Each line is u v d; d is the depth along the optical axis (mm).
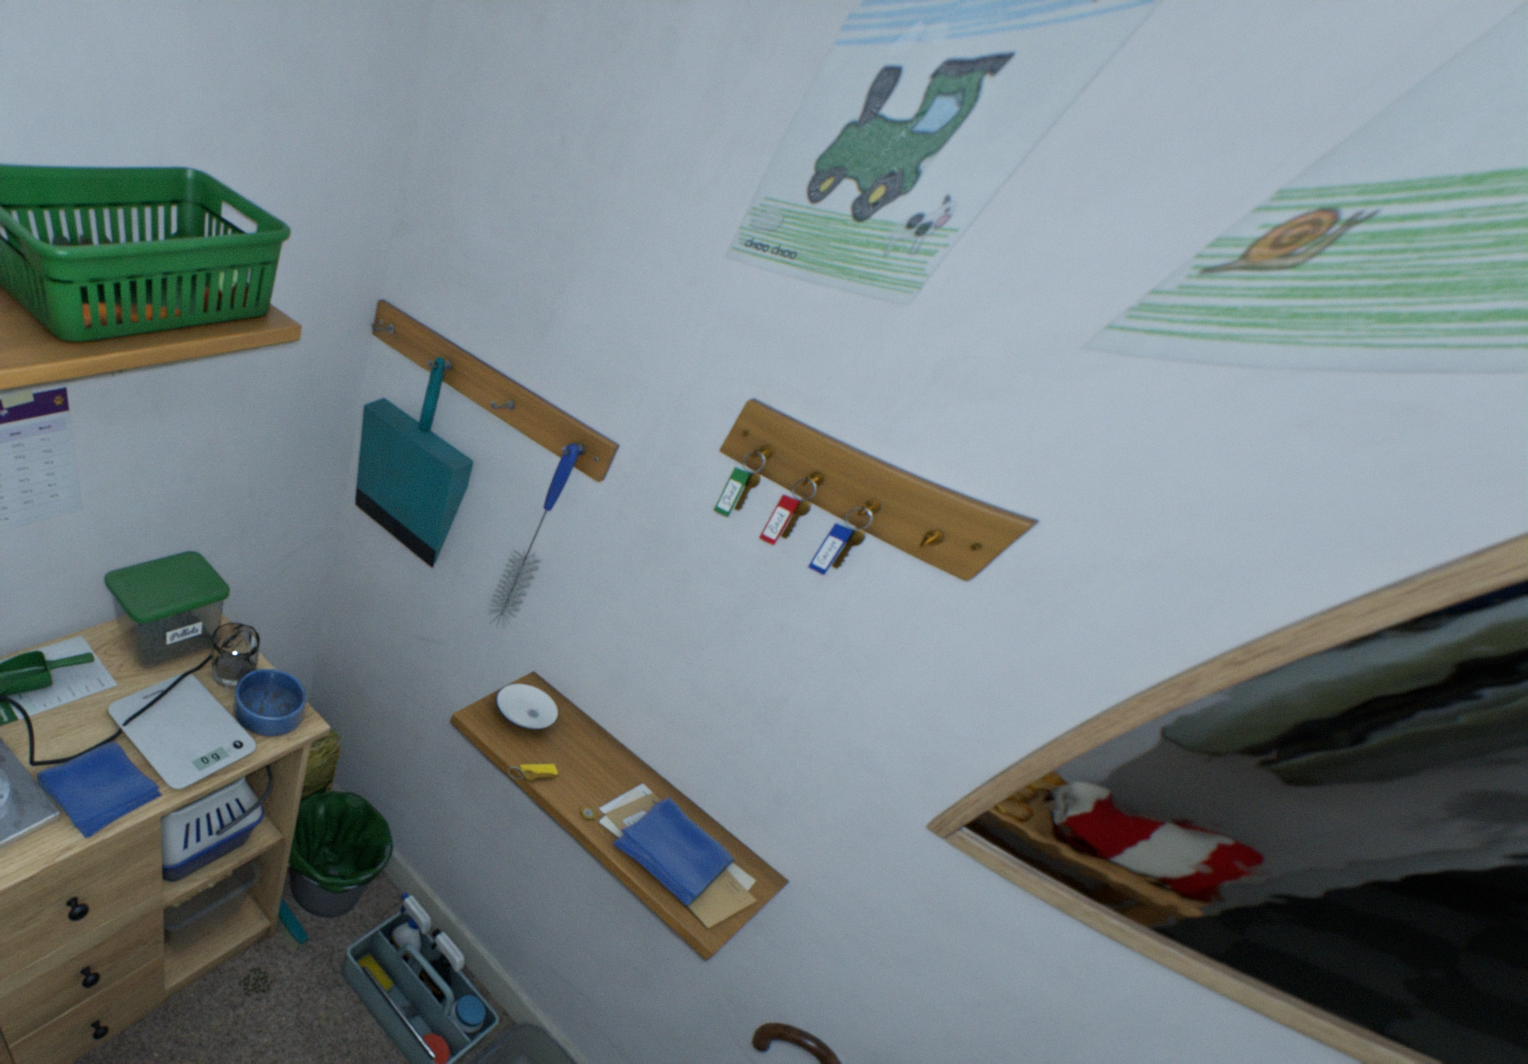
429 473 1393
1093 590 856
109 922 1391
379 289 1414
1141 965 970
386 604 1756
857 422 933
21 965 1300
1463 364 741
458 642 1615
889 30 844
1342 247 746
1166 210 775
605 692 1369
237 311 982
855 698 1050
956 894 1057
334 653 2005
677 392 1076
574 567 1318
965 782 995
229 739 1322
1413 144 731
